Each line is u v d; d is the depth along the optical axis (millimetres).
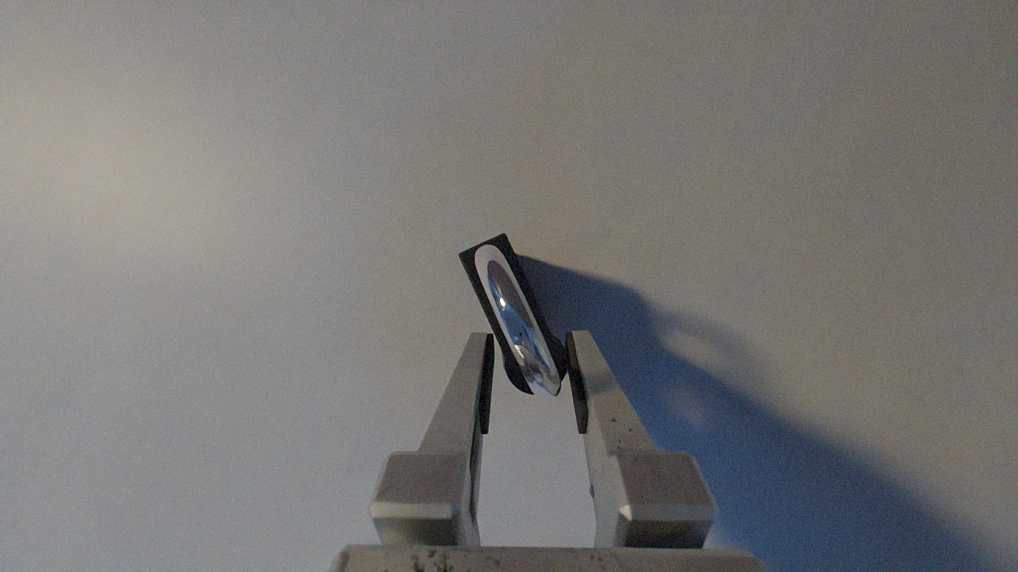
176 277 163
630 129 169
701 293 168
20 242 162
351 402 163
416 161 167
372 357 164
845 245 170
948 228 171
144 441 161
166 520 160
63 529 159
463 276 166
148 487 160
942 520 167
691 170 169
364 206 166
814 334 168
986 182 172
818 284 169
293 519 161
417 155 167
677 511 56
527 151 168
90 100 164
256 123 166
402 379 164
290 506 161
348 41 168
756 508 166
